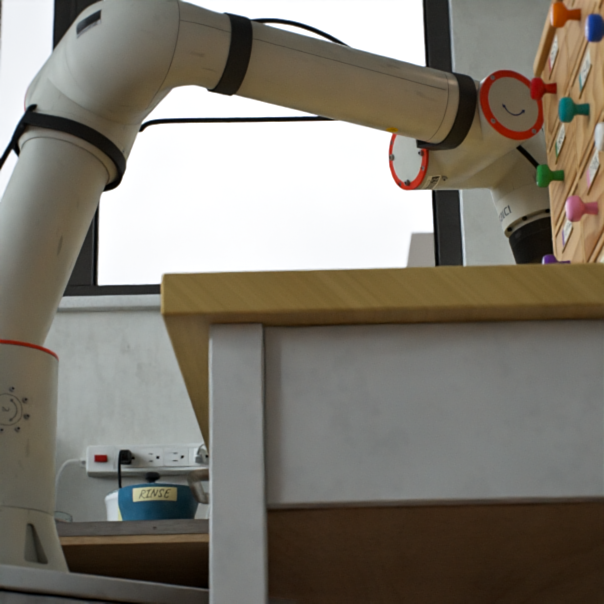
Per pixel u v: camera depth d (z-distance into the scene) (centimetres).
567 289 100.4
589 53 129.7
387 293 100.5
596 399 101.1
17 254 148.6
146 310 278.3
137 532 210.9
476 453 100.1
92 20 150.2
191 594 120.0
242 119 170.6
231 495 98.5
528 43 293.9
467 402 101.2
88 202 154.5
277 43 152.5
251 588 96.7
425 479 99.6
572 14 133.4
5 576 106.9
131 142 159.2
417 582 136.4
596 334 102.5
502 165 175.0
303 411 101.1
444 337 102.5
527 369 101.8
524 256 173.4
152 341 276.5
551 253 171.7
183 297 100.5
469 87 161.6
